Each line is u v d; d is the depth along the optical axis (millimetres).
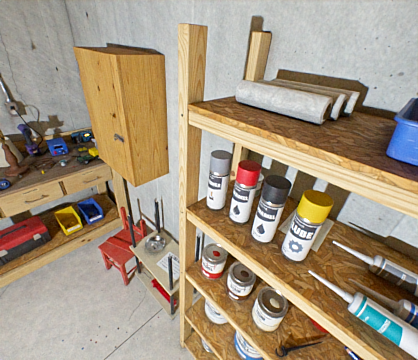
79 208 2122
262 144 447
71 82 1876
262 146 449
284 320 823
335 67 602
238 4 727
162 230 1822
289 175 826
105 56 973
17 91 1654
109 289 1793
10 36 1505
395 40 503
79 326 1558
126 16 1171
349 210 716
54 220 2104
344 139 413
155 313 1661
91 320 1594
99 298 1728
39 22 1577
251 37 670
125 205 2162
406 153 332
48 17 1599
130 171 1258
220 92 913
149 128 1190
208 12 816
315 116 454
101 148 1473
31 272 1874
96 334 1523
